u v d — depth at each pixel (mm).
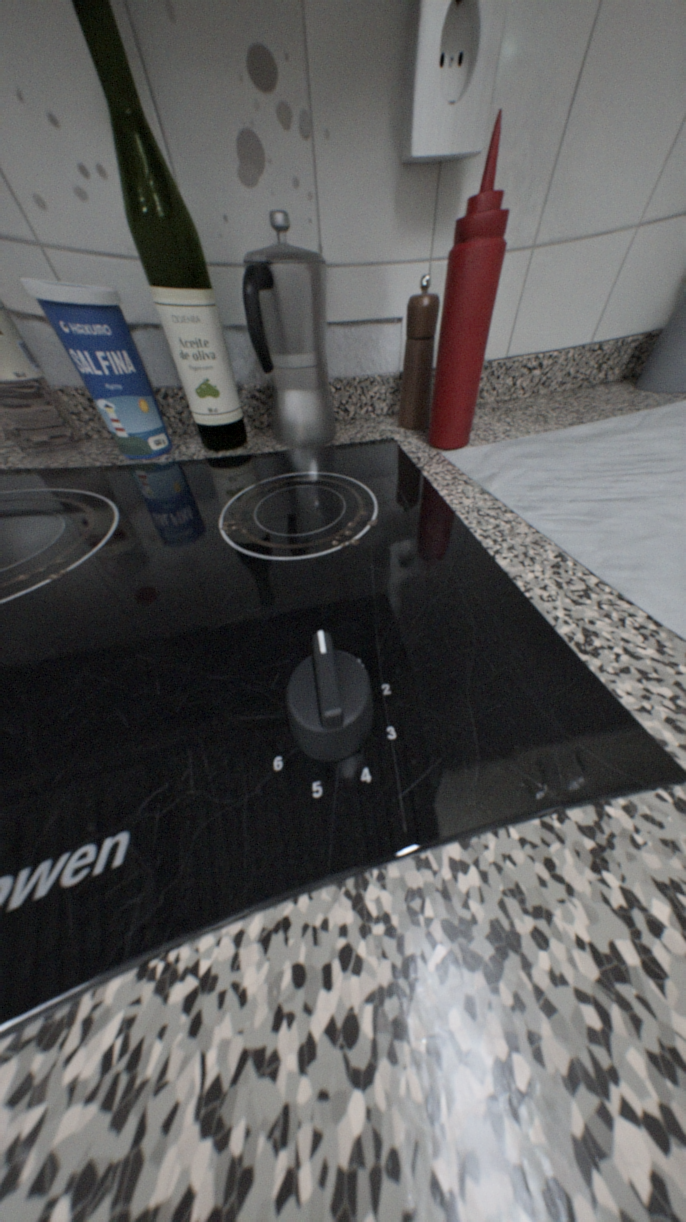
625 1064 98
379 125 376
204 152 360
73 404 435
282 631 197
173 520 294
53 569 246
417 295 397
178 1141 92
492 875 121
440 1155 89
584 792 133
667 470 340
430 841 122
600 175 446
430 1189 87
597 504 301
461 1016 101
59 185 358
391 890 118
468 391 372
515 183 426
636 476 336
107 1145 93
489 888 118
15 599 224
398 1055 97
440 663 177
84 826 131
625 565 239
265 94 352
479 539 272
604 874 122
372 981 105
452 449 409
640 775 138
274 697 166
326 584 227
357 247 417
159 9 326
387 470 361
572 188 444
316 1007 102
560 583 230
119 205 368
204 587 228
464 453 401
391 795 133
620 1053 99
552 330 525
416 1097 93
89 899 117
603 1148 91
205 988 106
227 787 137
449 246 438
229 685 171
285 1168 89
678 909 117
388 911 114
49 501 319
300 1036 99
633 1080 97
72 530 283
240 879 117
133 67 335
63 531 282
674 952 111
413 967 106
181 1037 101
